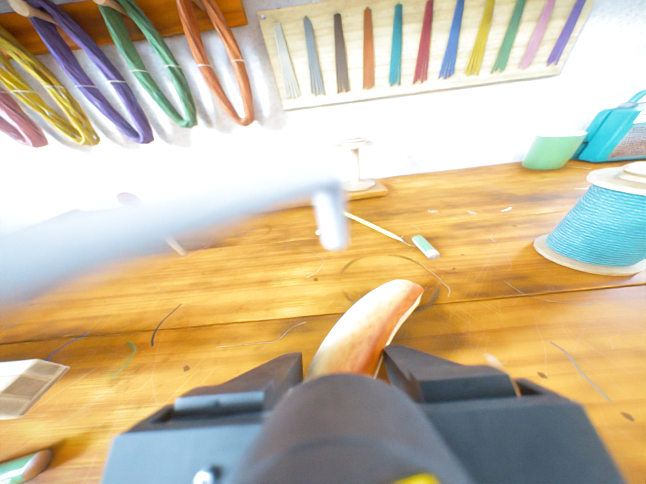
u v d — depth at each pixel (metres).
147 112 0.464
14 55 0.349
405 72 0.427
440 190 0.450
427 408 0.068
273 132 0.506
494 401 0.068
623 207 0.172
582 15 0.381
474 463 0.060
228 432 0.066
